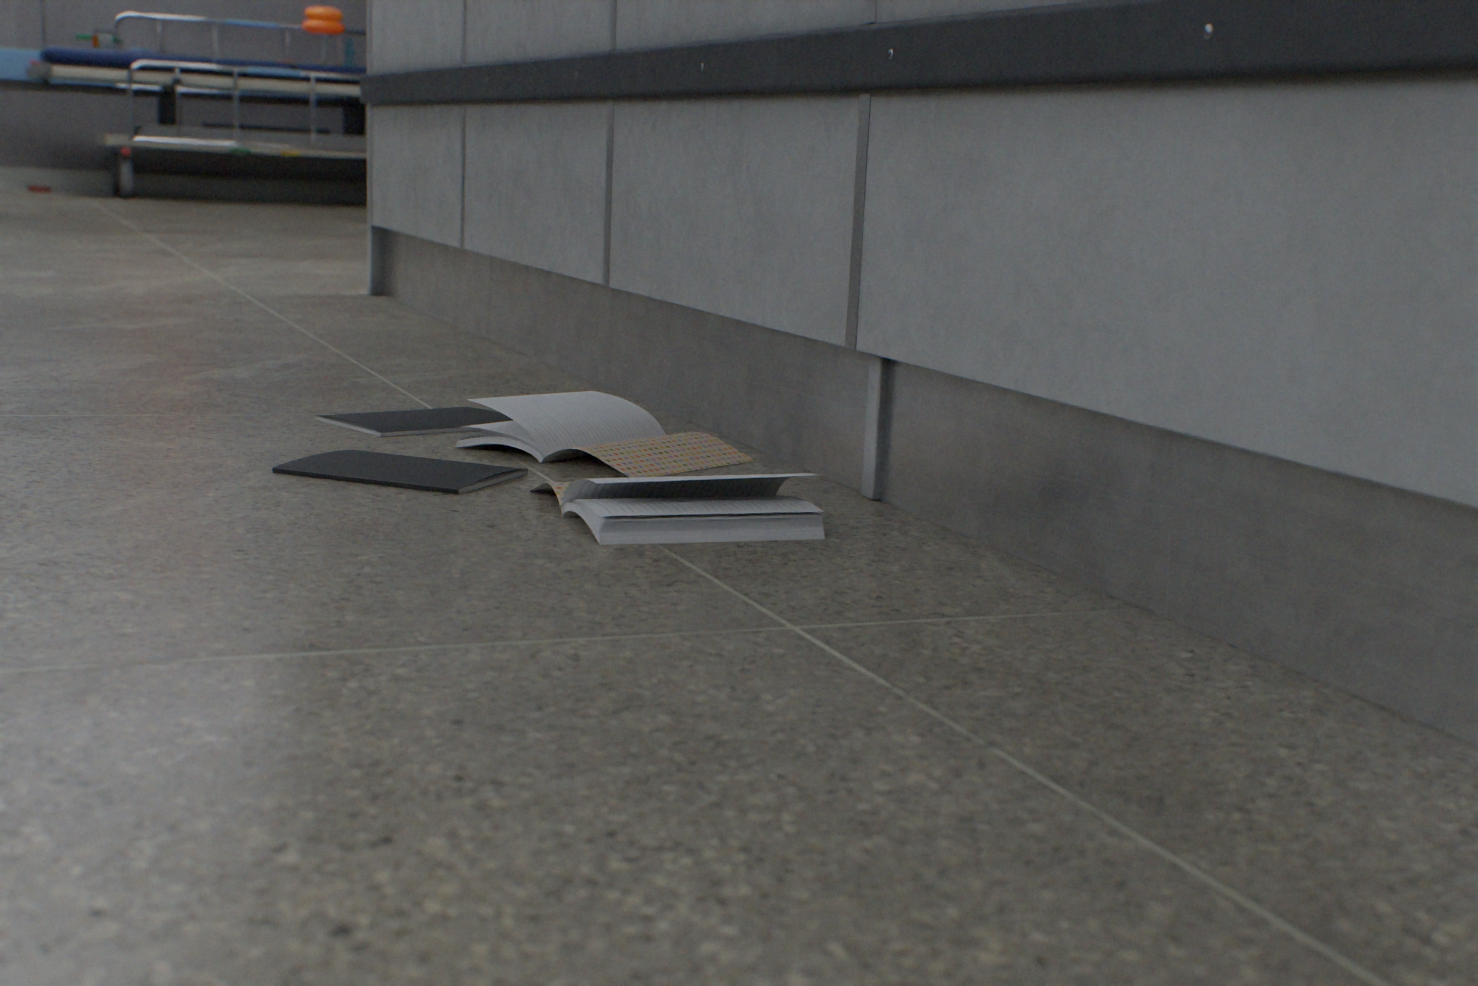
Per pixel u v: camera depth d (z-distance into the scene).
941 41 1.660
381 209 3.975
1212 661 1.349
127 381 2.542
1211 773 1.095
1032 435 1.646
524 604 1.418
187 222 6.853
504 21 3.035
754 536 1.694
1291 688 1.287
